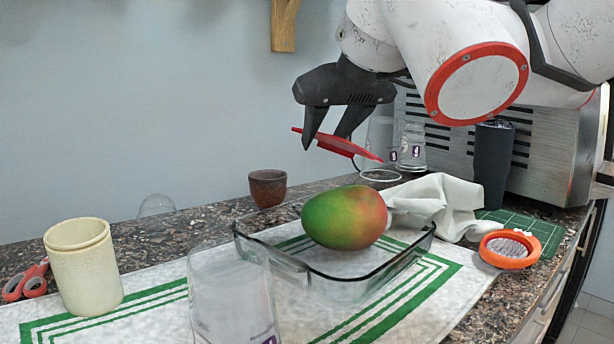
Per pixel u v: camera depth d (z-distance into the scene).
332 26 0.821
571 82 0.196
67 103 0.522
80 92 0.532
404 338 0.327
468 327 0.336
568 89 0.211
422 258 0.490
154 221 0.631
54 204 0.539
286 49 0.742
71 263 0.317
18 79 0.454
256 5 0.695
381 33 0.298
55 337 0.290
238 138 0.743
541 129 0.603
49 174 0.525
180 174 0.683
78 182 0.562
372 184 0.856
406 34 0.222
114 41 0.547
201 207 0.707
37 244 0.499
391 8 0.239
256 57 0.725
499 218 0.620
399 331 0.339
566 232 0.536
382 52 0.314
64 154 0.537
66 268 0.316
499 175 0.628
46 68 0.483
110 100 0.570
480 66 0.188
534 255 0.415
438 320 0.350
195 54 0.646
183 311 0.372
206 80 0.673
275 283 0.439
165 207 0.677
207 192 0.726
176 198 0.688
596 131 0.539
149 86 0.608
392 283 0.432
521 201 0.713
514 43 0.181
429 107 0.218
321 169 0.895
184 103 0.657
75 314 0.333
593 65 0.173
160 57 0.607
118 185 0.611
